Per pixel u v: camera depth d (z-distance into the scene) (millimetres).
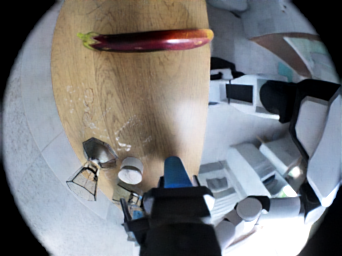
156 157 284
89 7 64
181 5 113
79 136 219
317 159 64
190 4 112
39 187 70
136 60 167
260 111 332
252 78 280
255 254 292
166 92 206
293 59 594
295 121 154
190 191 149
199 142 278
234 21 663
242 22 655
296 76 1020
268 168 944
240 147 1390
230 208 856
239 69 985
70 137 215
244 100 381
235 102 392
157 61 174
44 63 80
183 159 300
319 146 62
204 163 1635
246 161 1126
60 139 184
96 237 181
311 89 76
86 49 128
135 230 149
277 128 1589
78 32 96
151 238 68
